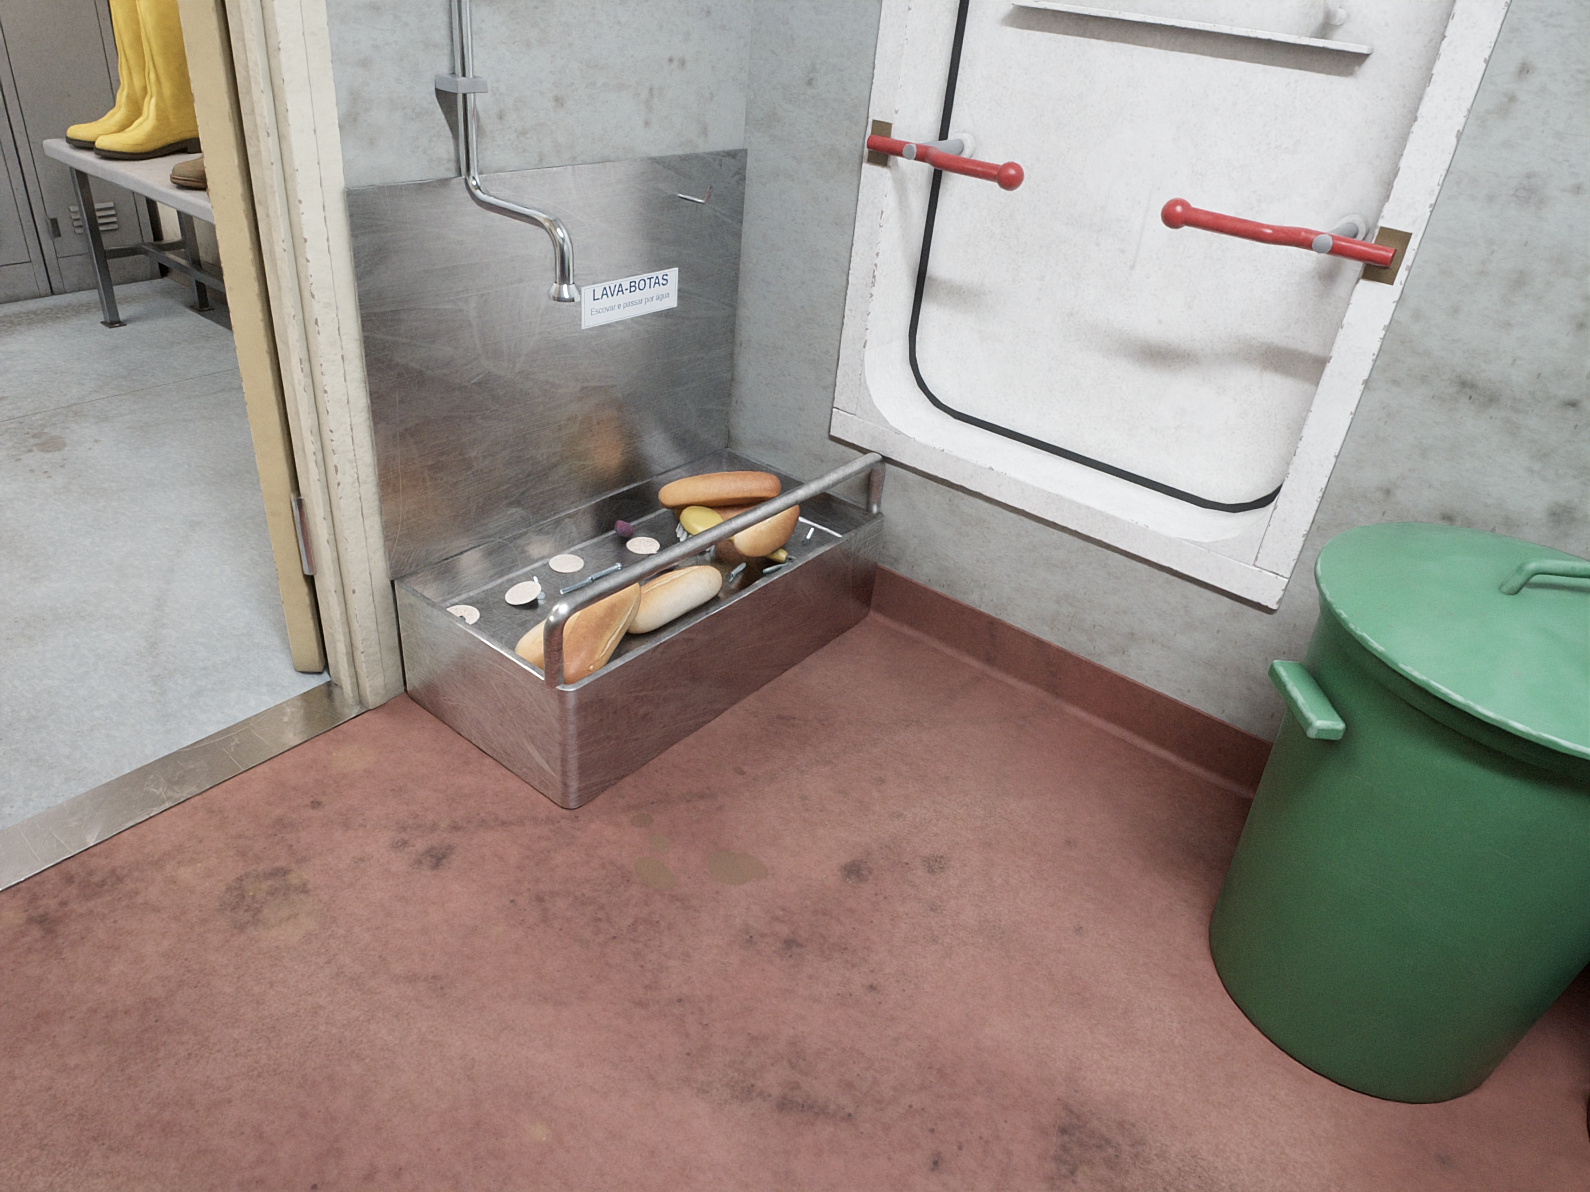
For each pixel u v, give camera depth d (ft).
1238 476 4.953
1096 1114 3.551
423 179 4.149
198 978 3.655
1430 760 3.051
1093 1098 3.602
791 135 5.314
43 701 4.802
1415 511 4.161
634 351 5.424
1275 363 4.664
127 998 3.556
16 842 4.067
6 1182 2.996
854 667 5.680
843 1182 3.270
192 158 8.194
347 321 4.109
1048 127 4.901
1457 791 3.022
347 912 3.968
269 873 4.088
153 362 8.375
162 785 4.415
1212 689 5.000
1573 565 3.135
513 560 5.299
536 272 4.722
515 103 4.340
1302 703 3.341
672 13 4.801
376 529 4.611
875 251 5.225
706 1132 3.368
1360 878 3.355
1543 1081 3.812
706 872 4.325
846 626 5.937
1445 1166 3.488
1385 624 3.125
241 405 7.819
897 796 4.833
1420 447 4.066
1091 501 5.041
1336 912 3.467
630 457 5.725
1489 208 3.646
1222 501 5.045
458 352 4.559
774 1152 3.333
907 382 5.809
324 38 3.606
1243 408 4.824
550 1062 3.525
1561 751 2.784
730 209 5.571
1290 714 3.686
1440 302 3.845
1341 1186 3.399
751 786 4.796
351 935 3.881
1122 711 5.345
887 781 4.915
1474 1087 3.721
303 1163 3.148
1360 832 3.311
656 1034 3.657
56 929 3.760
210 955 3.740
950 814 4.764
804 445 6.022
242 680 5.080
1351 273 4.345
